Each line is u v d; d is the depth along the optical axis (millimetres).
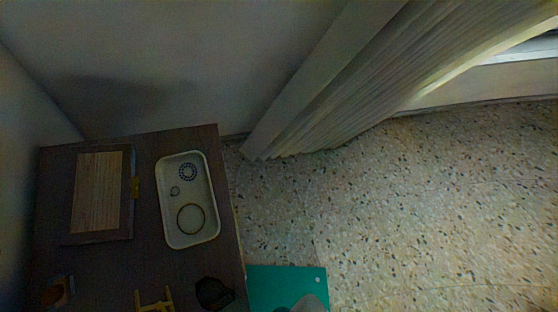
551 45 1395
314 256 1574
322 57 811
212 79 1048
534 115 2143
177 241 737
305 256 1568
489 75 1590
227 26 792
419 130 1975
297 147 1579
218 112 1349
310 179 1738
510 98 2086
